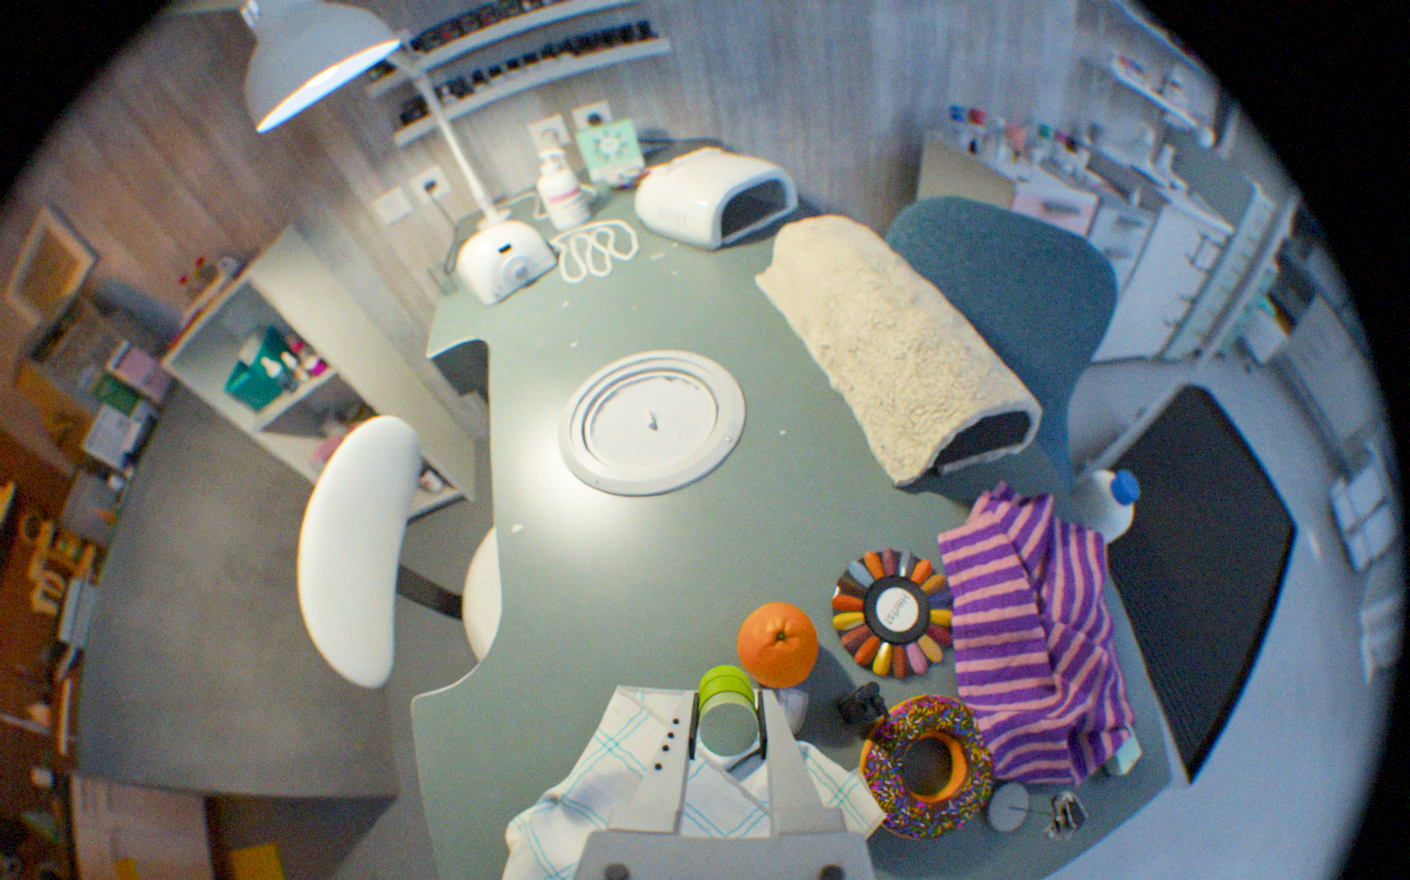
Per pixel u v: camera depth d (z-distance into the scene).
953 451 0.321
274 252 0.607
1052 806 0.179
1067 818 0.165
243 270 0.570
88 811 0.580
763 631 0.290
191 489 0.701
